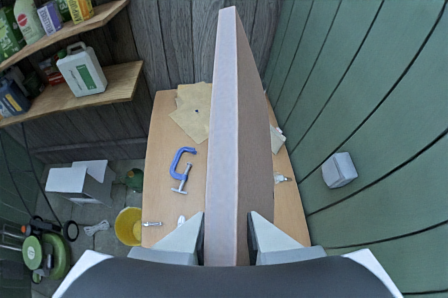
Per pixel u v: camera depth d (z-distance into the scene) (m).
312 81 0.536
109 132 1.239
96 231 1.256
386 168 0.283
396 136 0.254
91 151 1.423
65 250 1.021
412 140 0.215
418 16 0.130
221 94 0.109
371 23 0.250
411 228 0.202
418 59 0.168
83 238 1.200
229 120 0.100
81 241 1.183
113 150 1.459
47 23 0.320
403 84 0.218
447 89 0.124
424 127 0.185
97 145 1.295
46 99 0.638
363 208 0.347
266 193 0.188
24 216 1.037
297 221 0.605
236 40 0.123
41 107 0.609
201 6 0.608
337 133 0.446
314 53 0.494
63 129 1.100
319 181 0.545
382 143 0.292
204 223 0.086
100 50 0.683
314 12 0.434
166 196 0.627
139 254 0.058
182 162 0.703
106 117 1.096
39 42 0.339
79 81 0.567
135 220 1.328
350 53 0.344
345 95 0.395
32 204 1.195
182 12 0.620
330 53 0.419
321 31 0.431
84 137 1.237
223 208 0.085
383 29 0.224
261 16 0.668
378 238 0.285
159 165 0.689
